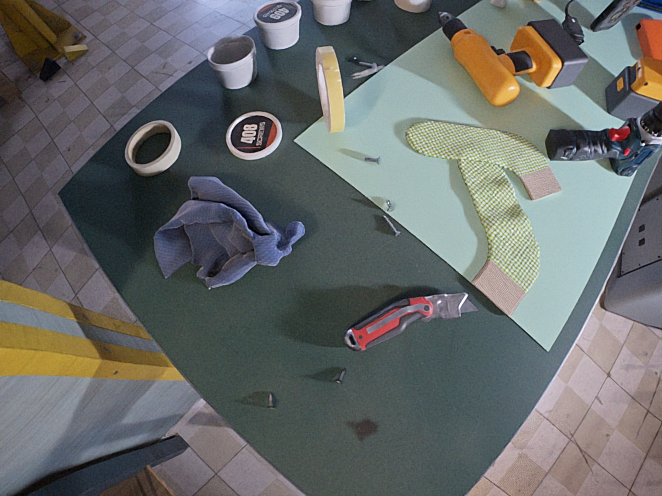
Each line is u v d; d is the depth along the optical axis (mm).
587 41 607
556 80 522
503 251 448
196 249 451
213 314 433
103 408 539
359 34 590
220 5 1815
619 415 1076
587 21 631
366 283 444
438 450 378
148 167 477
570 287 436
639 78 465
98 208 484
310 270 450
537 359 409
